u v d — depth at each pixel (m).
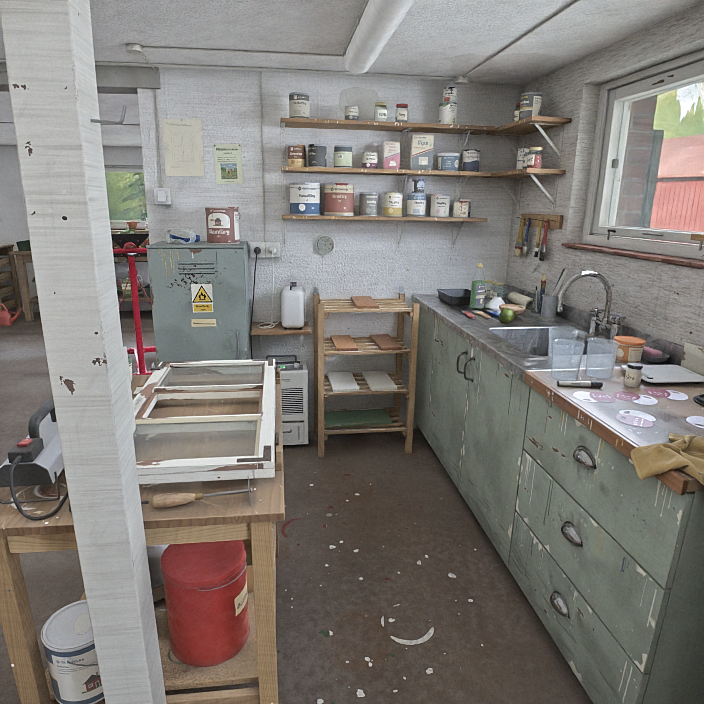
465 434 2.383
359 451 3.099
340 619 1.830
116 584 0.952
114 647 0.990
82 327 0.816
